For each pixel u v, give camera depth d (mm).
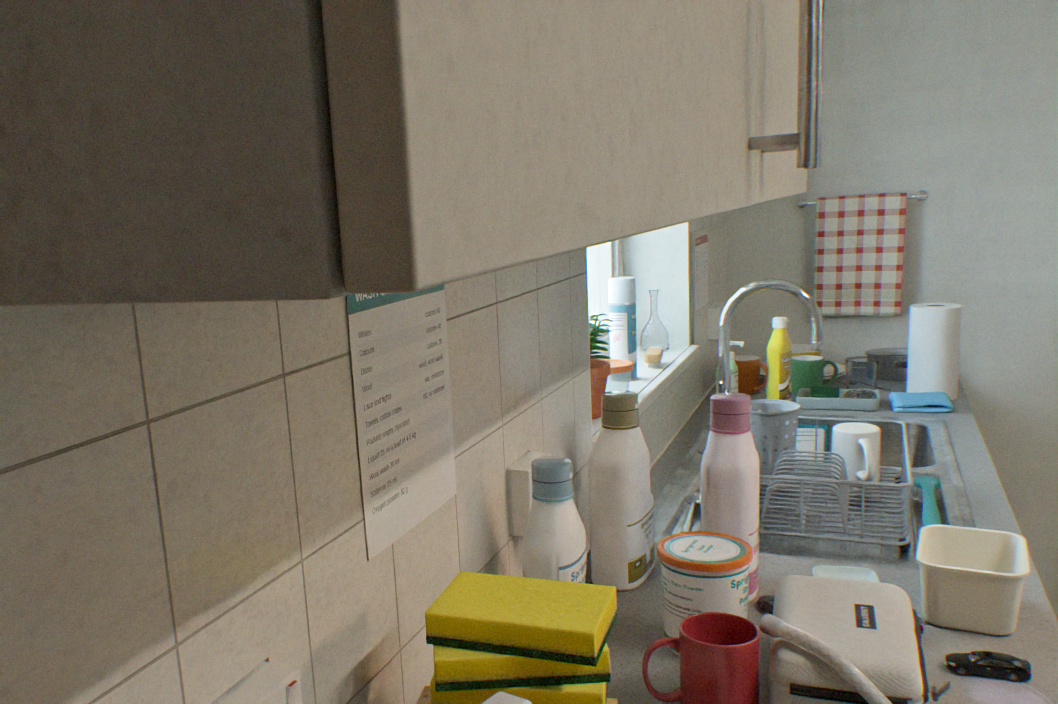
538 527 1021
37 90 221
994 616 1102
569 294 1348
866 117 2555
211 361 619
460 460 1004
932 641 1109
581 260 1398
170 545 588
